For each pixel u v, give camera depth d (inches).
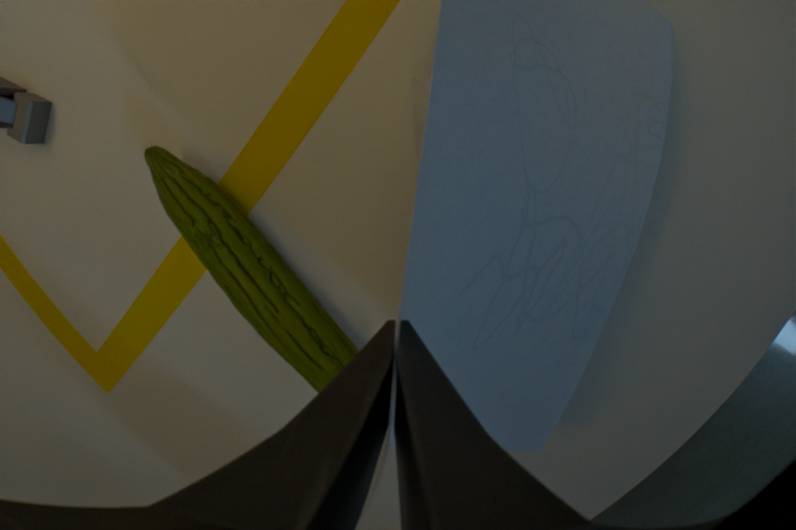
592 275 6.24
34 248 11.92
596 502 6.34
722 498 16.40
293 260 10.04
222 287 9.05
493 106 5.15
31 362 11.21
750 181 7.62
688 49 8.69
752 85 8.05
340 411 2.10
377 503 7.94
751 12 8.35
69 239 11.66
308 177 10.37
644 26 7.76
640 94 7.24
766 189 7.43
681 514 18.28
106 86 12.24
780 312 6.43
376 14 10.72
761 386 21.96
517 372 5.61
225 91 11.30
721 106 8.21
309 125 10.60
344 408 2.13
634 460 6.52
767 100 7.86
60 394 10.74
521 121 5.54
